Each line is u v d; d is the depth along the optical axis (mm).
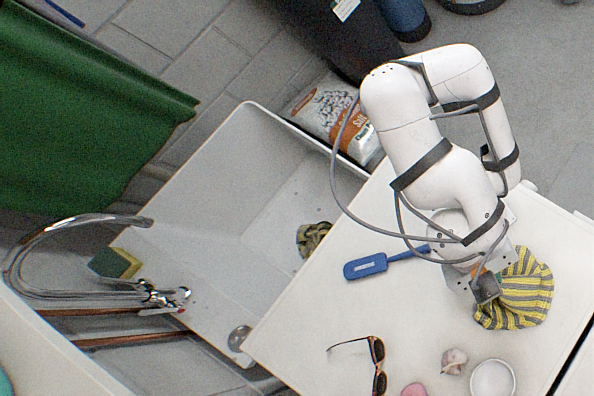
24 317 474
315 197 1400
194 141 1691
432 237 557
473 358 857
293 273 1333
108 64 935
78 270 1046
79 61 873
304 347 872
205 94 1632
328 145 2052
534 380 842
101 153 991
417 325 877
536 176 1976
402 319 882
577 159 1983
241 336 977
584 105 2067
